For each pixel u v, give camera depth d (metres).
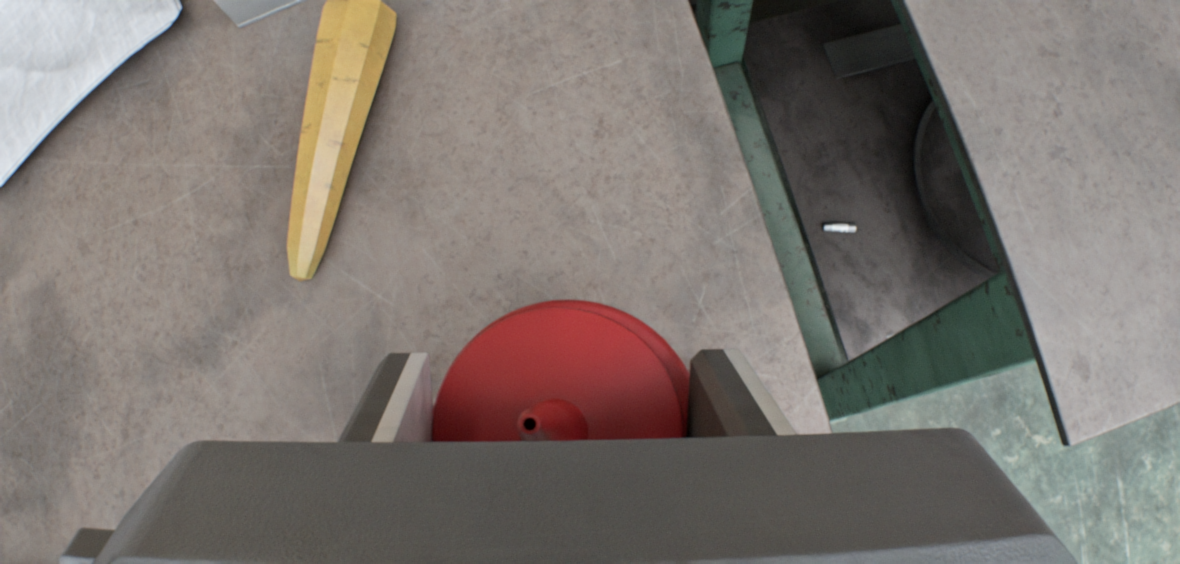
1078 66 0.344
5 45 0.383
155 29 0.367
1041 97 0.343
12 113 0.371
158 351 0.350
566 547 0.078
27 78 0.376
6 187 0.373
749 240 0.340
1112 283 0.325
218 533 0.077
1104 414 0.316
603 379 0.157
